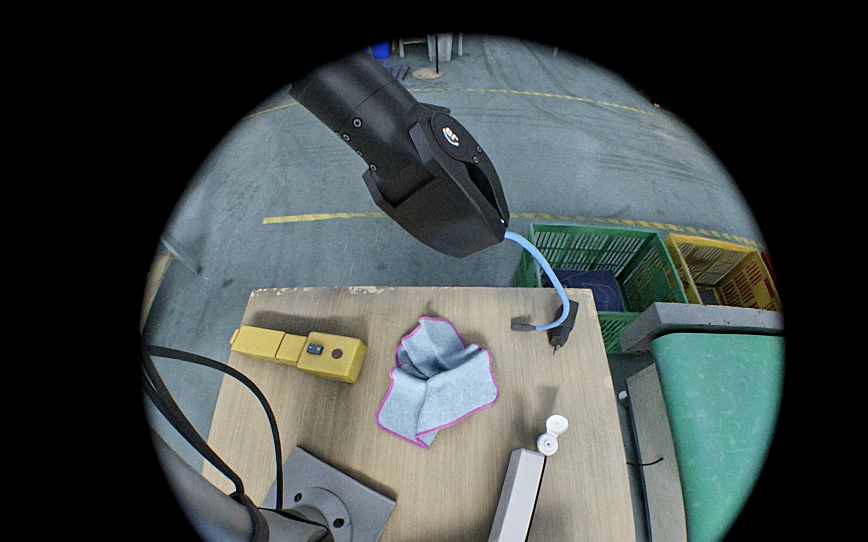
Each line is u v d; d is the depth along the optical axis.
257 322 0.438
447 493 0.346
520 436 0.376
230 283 1.374
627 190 1.730
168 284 1.379
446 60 2.635
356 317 0.444
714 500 0.340
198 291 1.355
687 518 0.366
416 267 1.421
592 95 2.379
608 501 0.343
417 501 0.341
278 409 0.383
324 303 0.454
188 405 1.108
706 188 1.826
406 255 1.452
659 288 1.092
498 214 0.254
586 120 2.116
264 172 1.770
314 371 0.373
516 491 0.292
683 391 0.413
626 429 1.113
